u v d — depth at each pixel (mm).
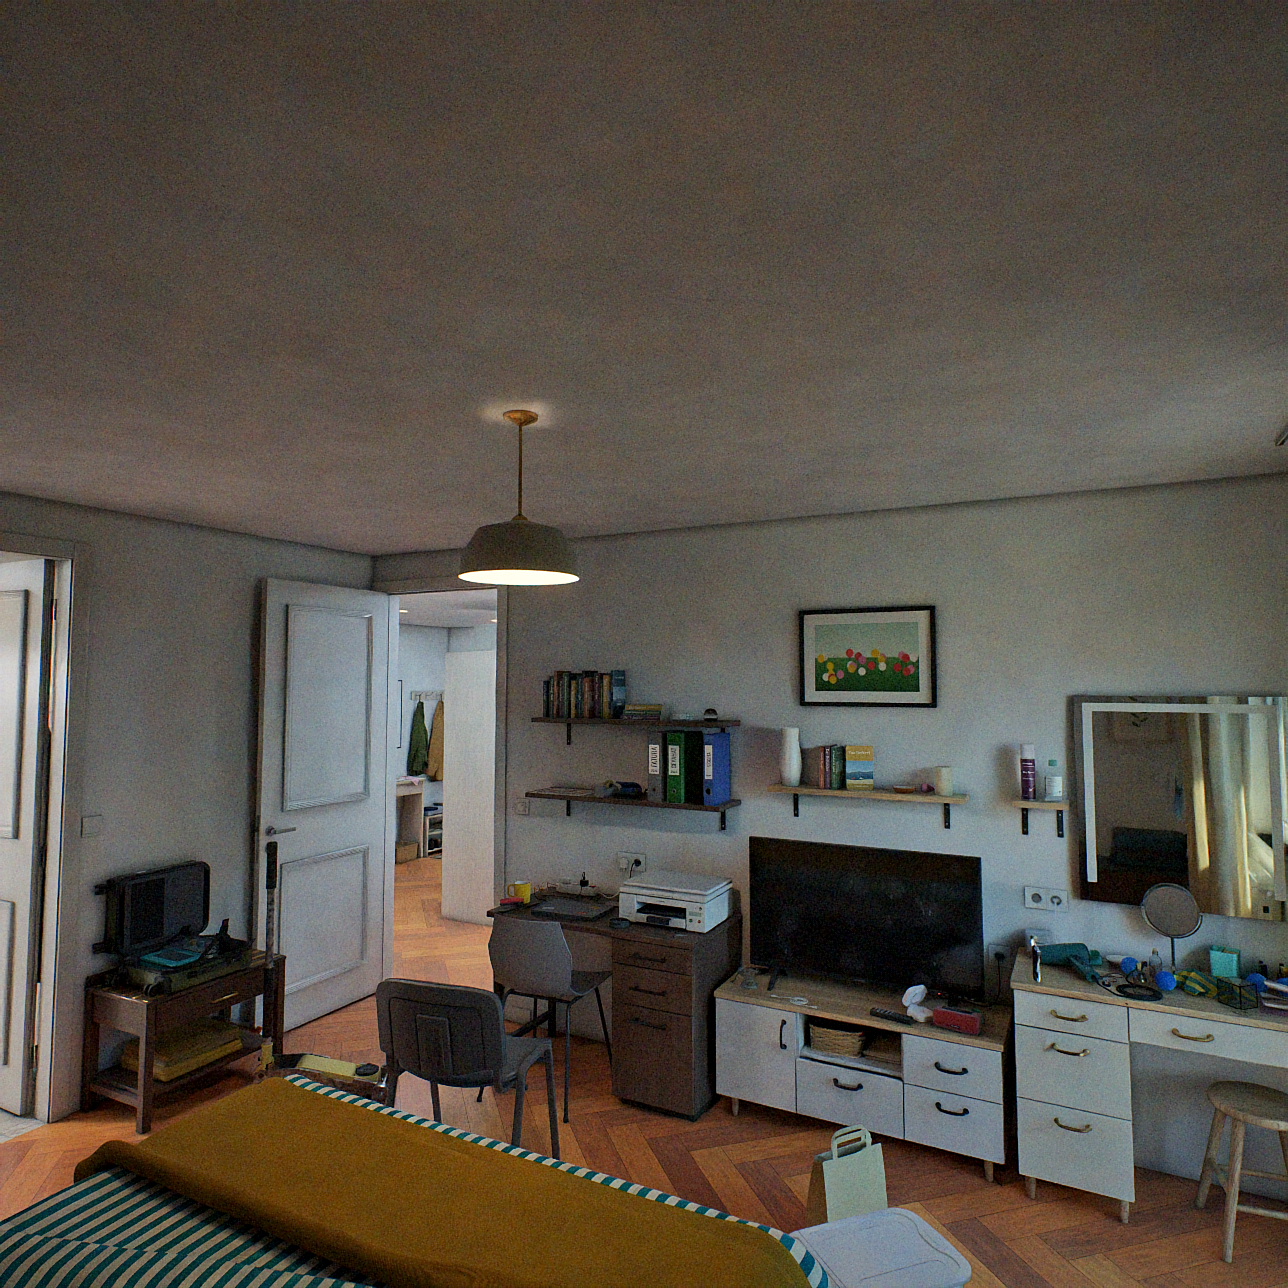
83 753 3706
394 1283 1702
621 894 3850
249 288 1667
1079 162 1263
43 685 3713
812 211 1392
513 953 3725
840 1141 2788
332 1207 1965
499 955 3769
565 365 2070
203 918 4113
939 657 3674
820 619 3913
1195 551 3259
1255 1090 2913
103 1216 1970
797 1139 3424
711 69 1070
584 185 1319
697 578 4229
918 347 1958
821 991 3617
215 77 1087
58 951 3599
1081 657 3420
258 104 1137
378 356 2014
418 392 2265
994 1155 3087
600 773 4431
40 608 3724
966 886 3375
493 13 981
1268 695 3131
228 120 1169
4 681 3822
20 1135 3467
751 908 3785
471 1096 3774
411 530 4348
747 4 968
